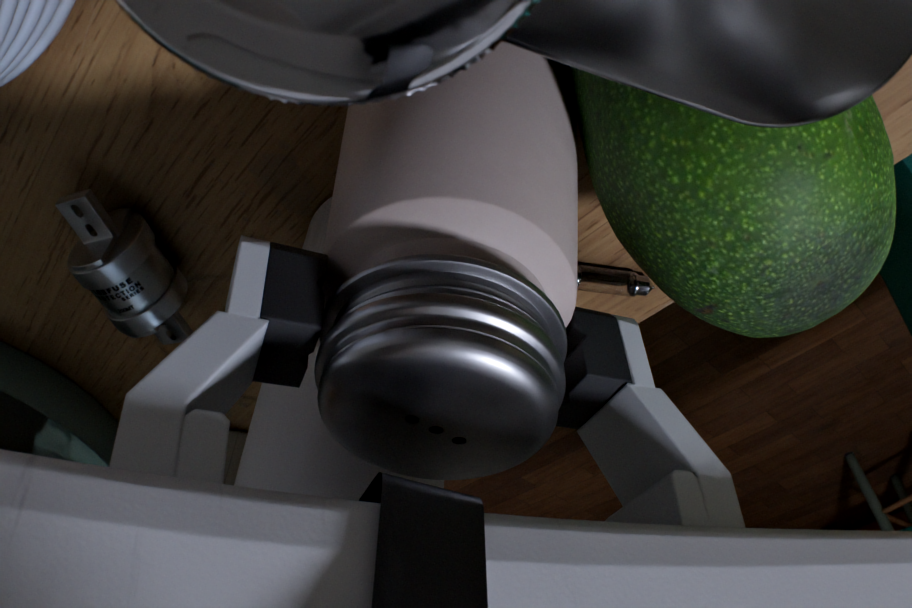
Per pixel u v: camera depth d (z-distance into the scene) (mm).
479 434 104
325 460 137
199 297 244
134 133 194
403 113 123
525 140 121
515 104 126
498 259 106
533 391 97
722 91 52
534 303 105
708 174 119
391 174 112
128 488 69
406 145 116
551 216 114
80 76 179
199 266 233
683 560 90
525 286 102
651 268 140
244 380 106
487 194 107
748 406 1611
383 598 69
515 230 108
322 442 140
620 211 138
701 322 1404
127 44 172
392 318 95
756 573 93
